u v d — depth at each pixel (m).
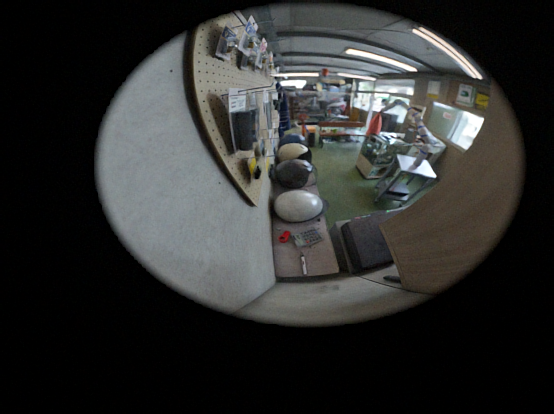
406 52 0.723
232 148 0.284
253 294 0.117
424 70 1.167
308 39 0.844
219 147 0.223
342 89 4.550
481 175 0.059
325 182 1.943
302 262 0.411
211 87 0.153
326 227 0.615
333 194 1.724
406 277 0.101
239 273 0.152
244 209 0.342
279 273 0.349
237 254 0.199
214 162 0.231
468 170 0.079
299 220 0.614
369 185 1.869
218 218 0.201
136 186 0.051
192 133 0.158
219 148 0.223
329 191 1.775
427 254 0.098
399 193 1.354
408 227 0.172
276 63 2.129
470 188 0.073
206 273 0.076
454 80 0.760
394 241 0.198
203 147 0.193
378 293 0.101
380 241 0.451
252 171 0.363
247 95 0.351
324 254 0.462
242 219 0.308
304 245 0.502
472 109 0.765
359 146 3.099
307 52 1.429
